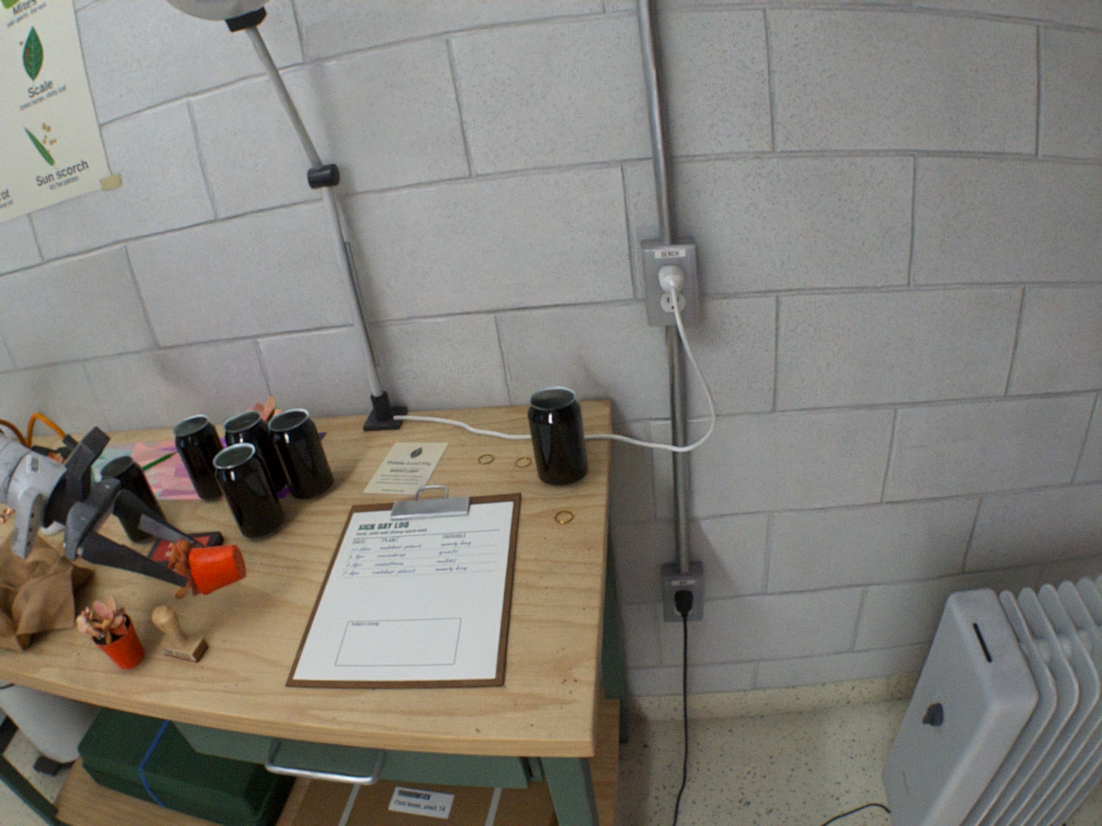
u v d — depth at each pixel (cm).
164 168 96.1
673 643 137.5
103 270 106.3
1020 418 103.3
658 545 124.2
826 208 90.6
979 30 73.9
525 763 69.0
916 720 103.3
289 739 70.1
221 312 108.5
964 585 123.4
